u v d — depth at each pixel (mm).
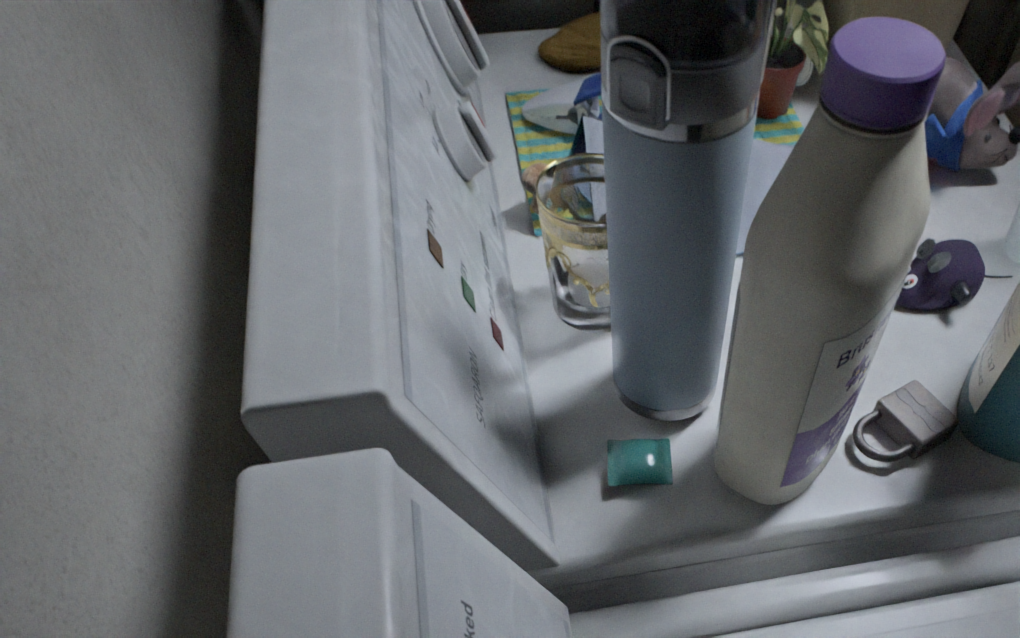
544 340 537
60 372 333
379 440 312
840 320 331
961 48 889
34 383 315
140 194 434
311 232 326
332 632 239
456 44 550
